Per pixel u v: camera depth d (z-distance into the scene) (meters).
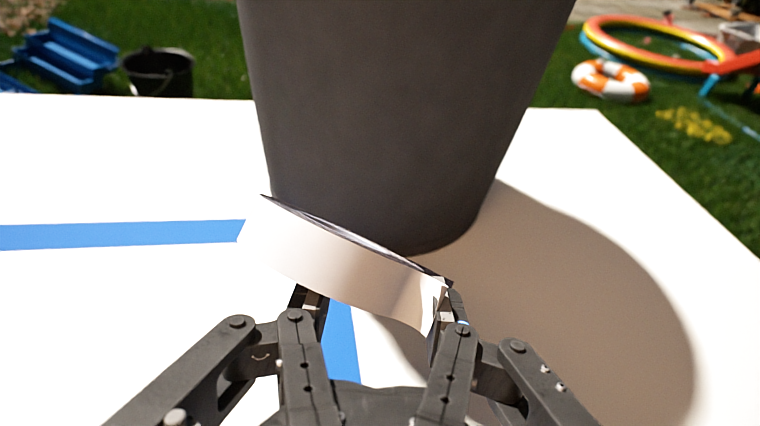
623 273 0.435
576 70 2.950
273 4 0.274
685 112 2.797
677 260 0.460
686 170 2.302
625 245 0.468
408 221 0.376
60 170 0.451
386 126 0.301
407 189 0.346
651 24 3.925
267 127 0.365
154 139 0.512
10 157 0.458
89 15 2.919
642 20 3.940
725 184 2.216
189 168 0.479
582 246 0.459
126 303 0.343
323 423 0.100
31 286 0.345
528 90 0.332
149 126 0.531
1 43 2.319
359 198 0.355
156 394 0.113
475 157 0.345
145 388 0.114
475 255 0.429
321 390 0.113
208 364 0.125
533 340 0.362
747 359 0.374
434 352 0.163
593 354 0.358
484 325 0.367
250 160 0.504
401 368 0.328
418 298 0.177
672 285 0.430
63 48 2.180
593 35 3.485
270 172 0.414
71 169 0.455
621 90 2.729
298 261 0.158
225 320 0.144
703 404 0.336
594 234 0.476
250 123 0.564
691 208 0.536
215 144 0.519
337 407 0.105
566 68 3.264
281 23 0.279
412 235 0.392
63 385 0.291
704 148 2.428
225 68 2.485
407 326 0.357
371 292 0.163
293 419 0.101
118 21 2.806
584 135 0.649
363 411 0.115
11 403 0.279
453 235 0.431
